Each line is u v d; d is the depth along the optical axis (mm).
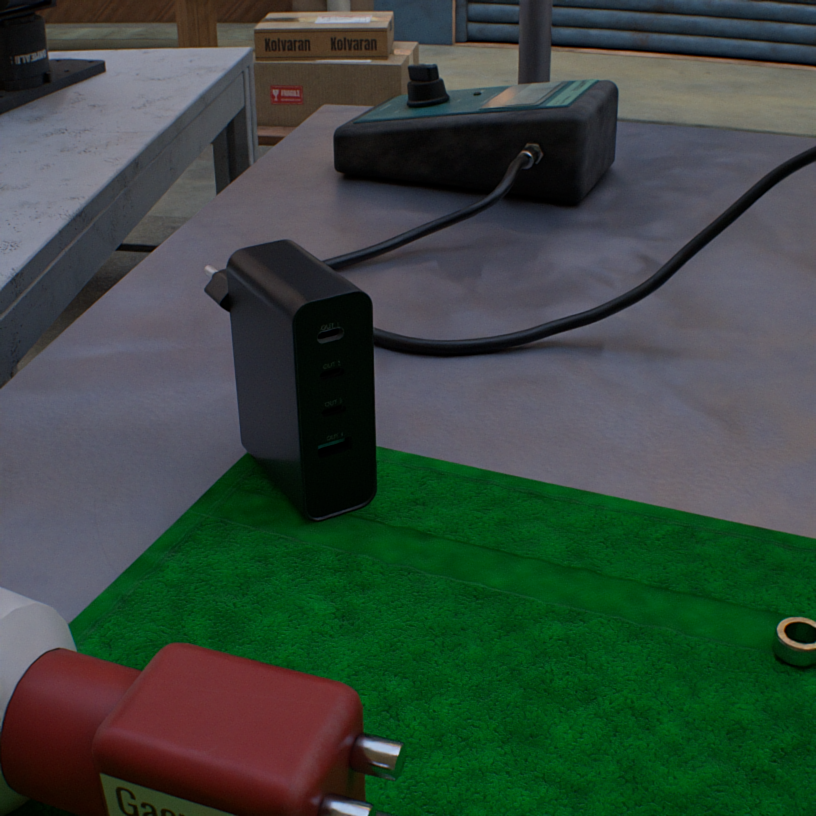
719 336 556
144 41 4470
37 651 277
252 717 253
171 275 629
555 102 710
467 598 376
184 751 244
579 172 708
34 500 435
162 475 451
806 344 548
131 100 988
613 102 753
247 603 375
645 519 414
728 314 579
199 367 532
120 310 589
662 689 336
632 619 365
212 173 3348
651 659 348
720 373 522
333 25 2037
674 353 540
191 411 495
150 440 474
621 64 3992
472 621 366
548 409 494
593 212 712
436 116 735
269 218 706
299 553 399
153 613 370
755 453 461
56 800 265
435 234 678
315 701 258
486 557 396
